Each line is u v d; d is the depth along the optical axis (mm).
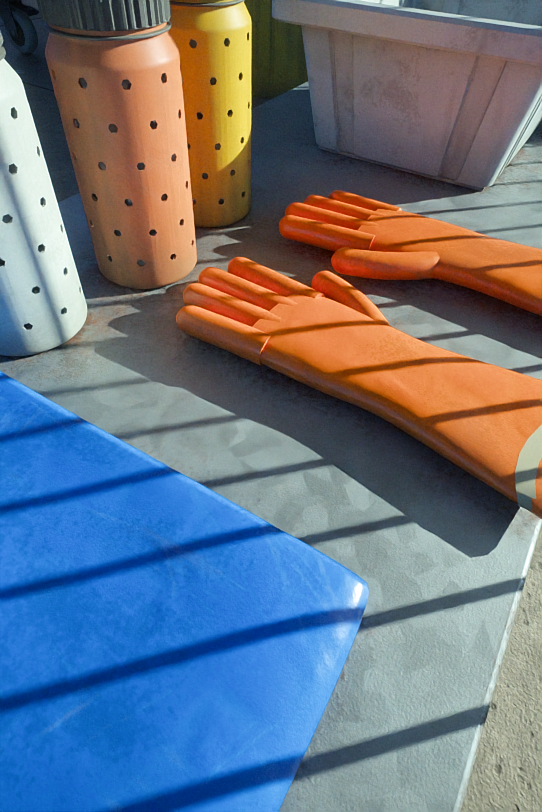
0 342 385
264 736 216
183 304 455
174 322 437
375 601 277
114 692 227
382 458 344
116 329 428
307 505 317
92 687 229
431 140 612
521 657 480
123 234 424
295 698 226
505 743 433
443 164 630
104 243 438
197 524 281
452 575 288
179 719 218
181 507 288
